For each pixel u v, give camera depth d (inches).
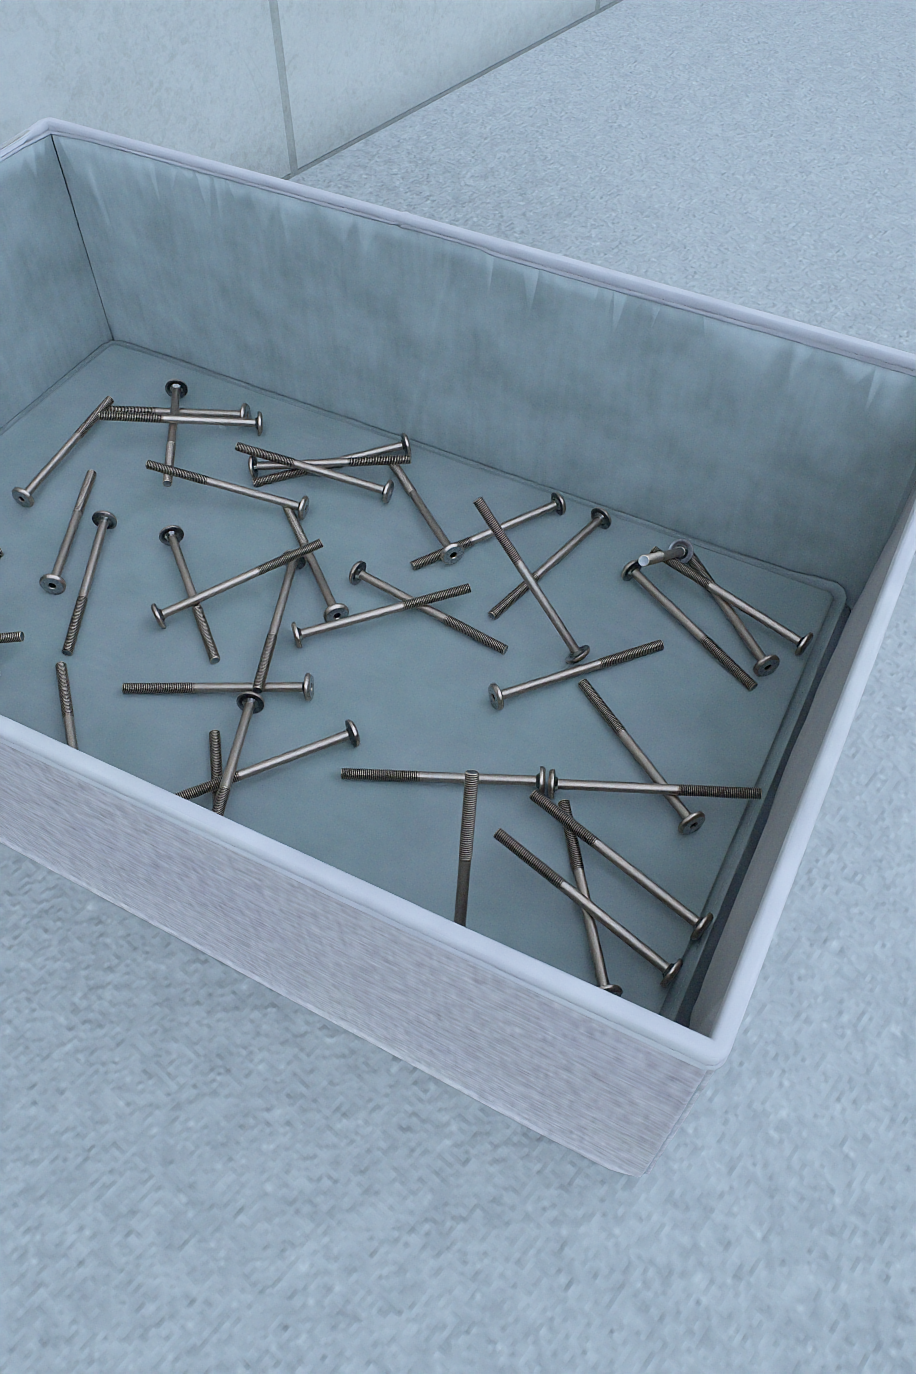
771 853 13.25
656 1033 10.58
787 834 12.15
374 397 23.80
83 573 21.57
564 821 17.52
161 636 20.54
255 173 20.96
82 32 25.06
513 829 17.90
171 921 16.63
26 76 24.59
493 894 17.17
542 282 19.51
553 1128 14.92
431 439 23.91
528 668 19.99
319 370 24.01
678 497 21.67
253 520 22.46
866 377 17.79
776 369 18.50
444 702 19.52
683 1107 11.84
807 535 20.79
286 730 19.17
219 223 22.25
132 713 19.42
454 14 34.04
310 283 22.26
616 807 18.14
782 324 17.83
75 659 20.21
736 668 19.67
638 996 16.13
